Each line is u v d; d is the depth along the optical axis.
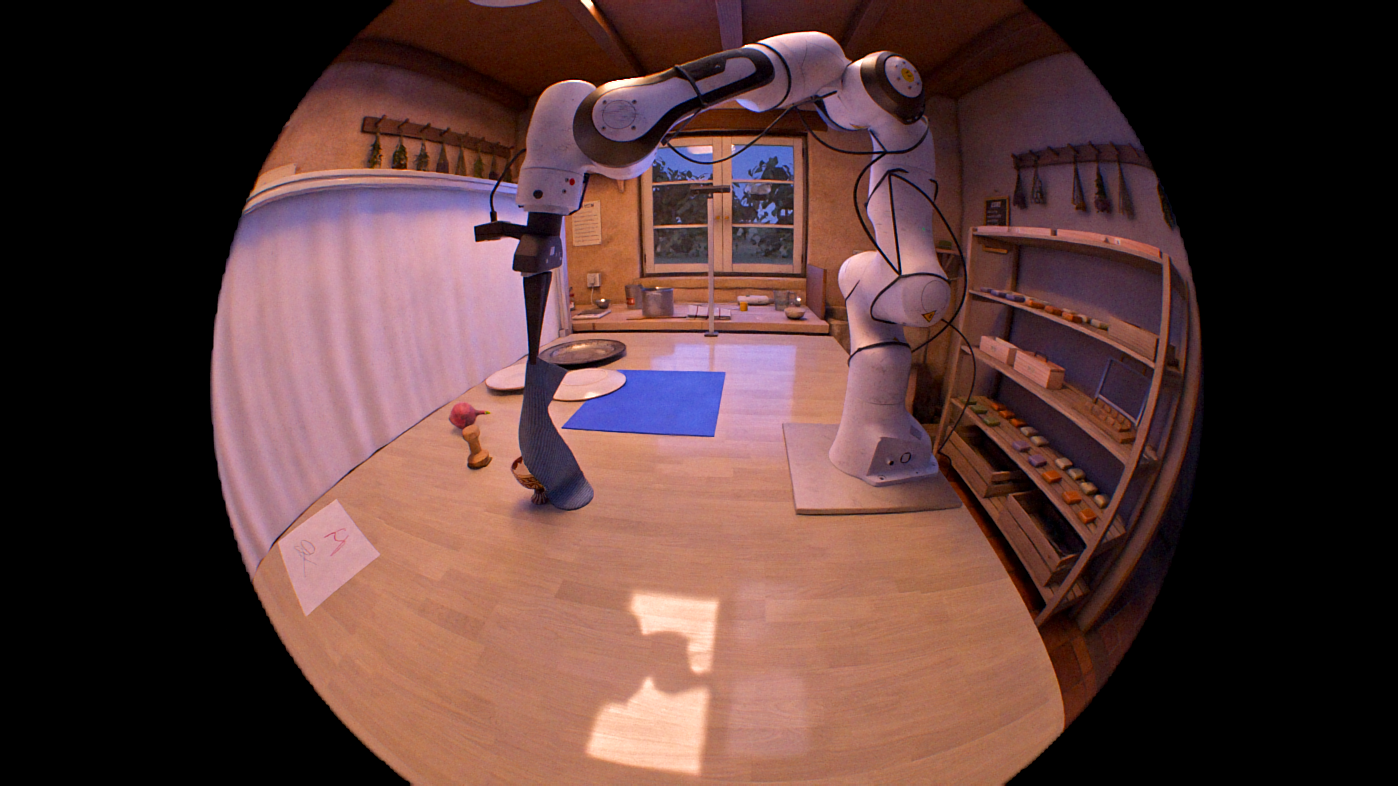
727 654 0.340
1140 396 0.677
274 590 0.197
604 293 2.430
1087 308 0.989
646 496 0.614
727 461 0.716
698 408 0.938
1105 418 0.755
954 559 0.430
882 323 0.596
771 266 2.359
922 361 1.838
